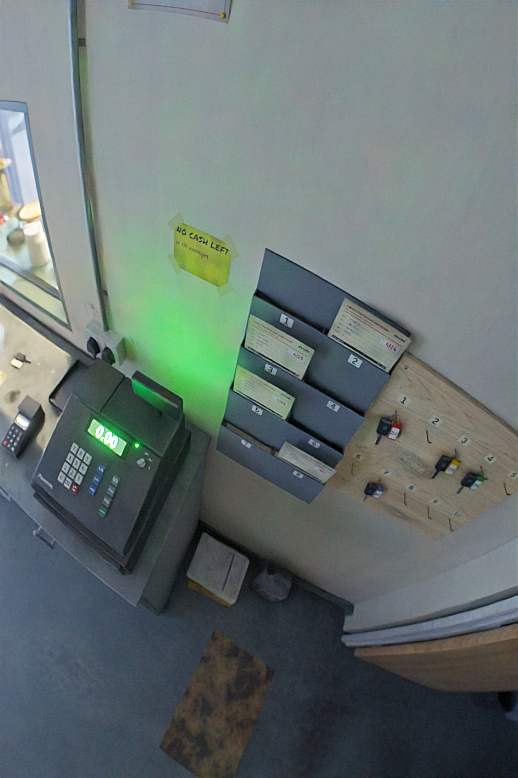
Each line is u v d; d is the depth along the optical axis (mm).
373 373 593
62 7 369
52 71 460
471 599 813
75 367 1045
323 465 713
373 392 622
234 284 644
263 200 505
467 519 746
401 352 531
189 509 1186
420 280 468
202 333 777
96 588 1463
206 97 425
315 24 307
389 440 700
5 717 977
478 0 206
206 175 515
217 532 1700
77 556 746
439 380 543
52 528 762
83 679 1208
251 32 341
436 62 275
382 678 1494
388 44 288
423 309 495
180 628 1471
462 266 418
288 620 1607
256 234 552
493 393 515
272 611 1619
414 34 267
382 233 453
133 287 777
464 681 1136
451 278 438
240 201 523
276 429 759
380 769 1207
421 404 597
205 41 367
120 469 730
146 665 1331
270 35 336
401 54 289
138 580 760
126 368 1045
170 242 641
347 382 637
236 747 1202
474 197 351
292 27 320
